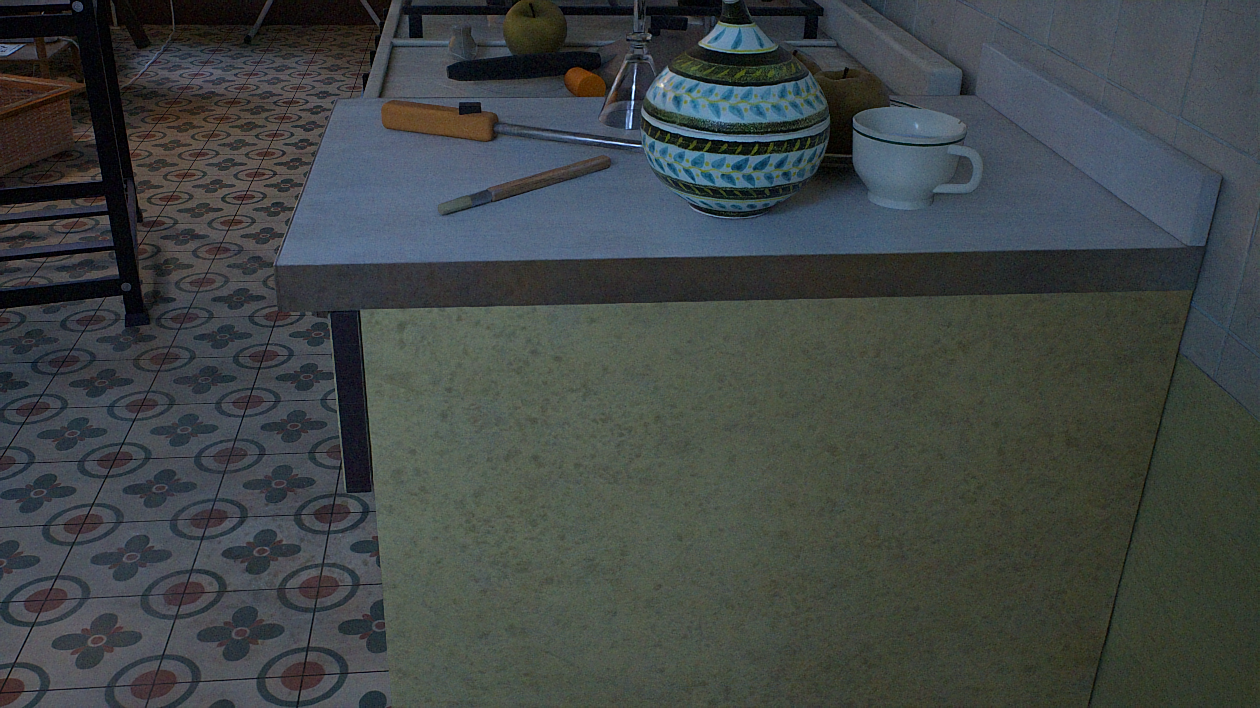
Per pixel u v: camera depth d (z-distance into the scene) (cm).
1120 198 90.0
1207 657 83.3
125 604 182.7
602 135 101.2
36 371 247.5
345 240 78.8
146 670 170.1
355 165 92.5
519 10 131.2
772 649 93.2
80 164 364.5
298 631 178.3
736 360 81.6
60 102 367.2
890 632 93.8
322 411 236.1
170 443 224.1
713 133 78.2
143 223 322.7
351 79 461.9
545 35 130.3
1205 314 82.7
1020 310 82.3
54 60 476.0
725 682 94.2
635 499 85.6
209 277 292.1
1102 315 83.2
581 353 80.0
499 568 86.9
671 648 92.0
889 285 80.3
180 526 200.9
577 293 78.0
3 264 295.9
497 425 81.7
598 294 78.2
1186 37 83.8
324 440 226.4
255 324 269.7
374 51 163.8
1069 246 81.3
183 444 223.9
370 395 79.6
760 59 79.1
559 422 82.1
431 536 85.1
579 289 77.9
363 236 79.5
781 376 82.5
